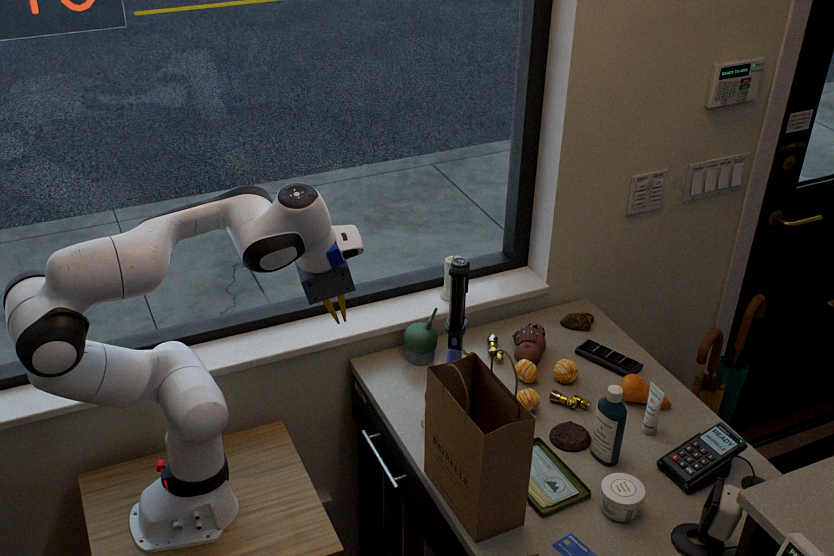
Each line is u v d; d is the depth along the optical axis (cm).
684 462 187.3
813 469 164.2
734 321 287.4
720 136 240.5
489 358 224.0
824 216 279.5
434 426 179.1
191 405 164.0
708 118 235.4
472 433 163.5
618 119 222.9
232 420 219.8
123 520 189.6
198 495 181.5
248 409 220.2
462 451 169.2
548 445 197.6
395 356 224.3
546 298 243.8
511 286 238.7
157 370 170.1
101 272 146.3
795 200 269.8
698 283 267.2
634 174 234.4
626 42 212.1
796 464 319.5
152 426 210.8
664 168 237.8
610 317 258.5
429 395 178.0
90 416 202.3
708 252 262.1
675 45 218.7
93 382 156.8
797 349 312.3
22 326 144.5
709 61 225.7
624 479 180.4
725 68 225.5
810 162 537.7
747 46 228.5
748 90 232.2
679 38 218.1
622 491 177.6
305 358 219.6
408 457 196.4
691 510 181.9
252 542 185.0
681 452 189.3
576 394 212.5
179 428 164.6
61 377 153.8
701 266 263.9
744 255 267.4
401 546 234.4
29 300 147.7
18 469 201.4
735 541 175.2
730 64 225.8
